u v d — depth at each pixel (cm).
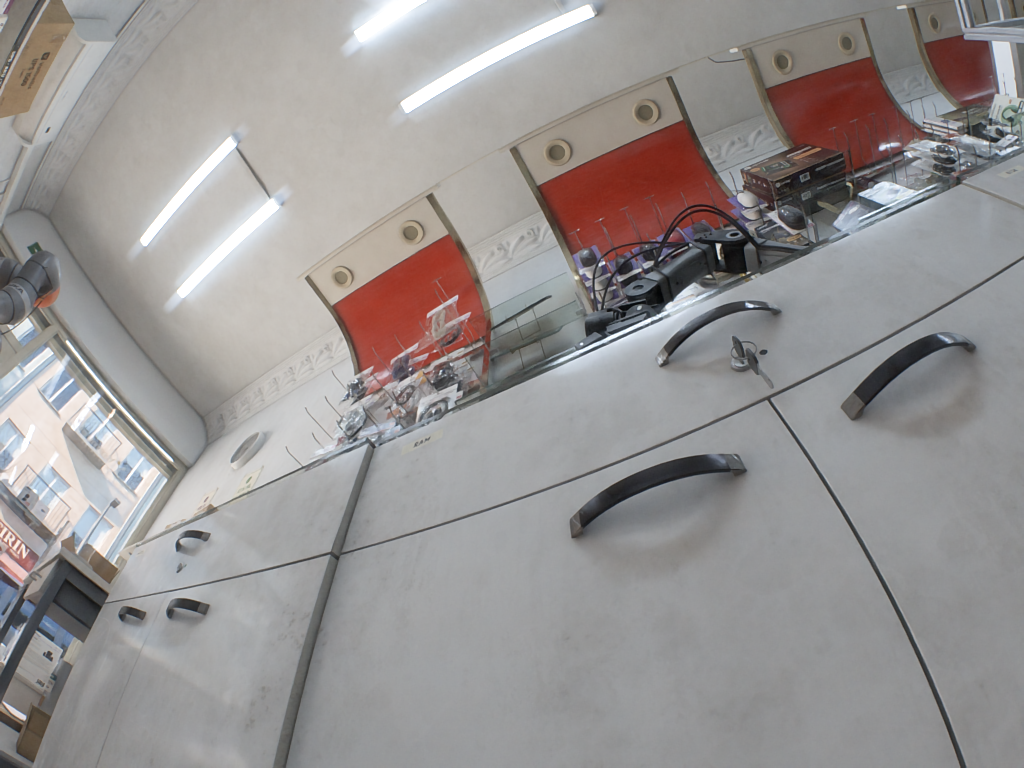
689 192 166.8
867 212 88.3
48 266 95.2
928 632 14.5
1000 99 79.9
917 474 21.4
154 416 285.2
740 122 205.1
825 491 25.3
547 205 182.3
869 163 130.0
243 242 247.3
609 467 38.5
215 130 204.1
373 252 194.7
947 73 117.3
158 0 140.1
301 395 271.2
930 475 20.6
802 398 32.2
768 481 28.7
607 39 184.8
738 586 24.2
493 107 208.3
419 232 189.1
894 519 20.6
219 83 187.6
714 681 20.3
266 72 188.2
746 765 15.4
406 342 204.7
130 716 36.8
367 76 195.7
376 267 199.0
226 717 32.0
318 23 175.3
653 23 177.5
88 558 119.9
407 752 24.7
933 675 12.6
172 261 250.9
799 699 16.6
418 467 54.0
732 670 20.2
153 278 257.1
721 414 36.1
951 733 9.8
